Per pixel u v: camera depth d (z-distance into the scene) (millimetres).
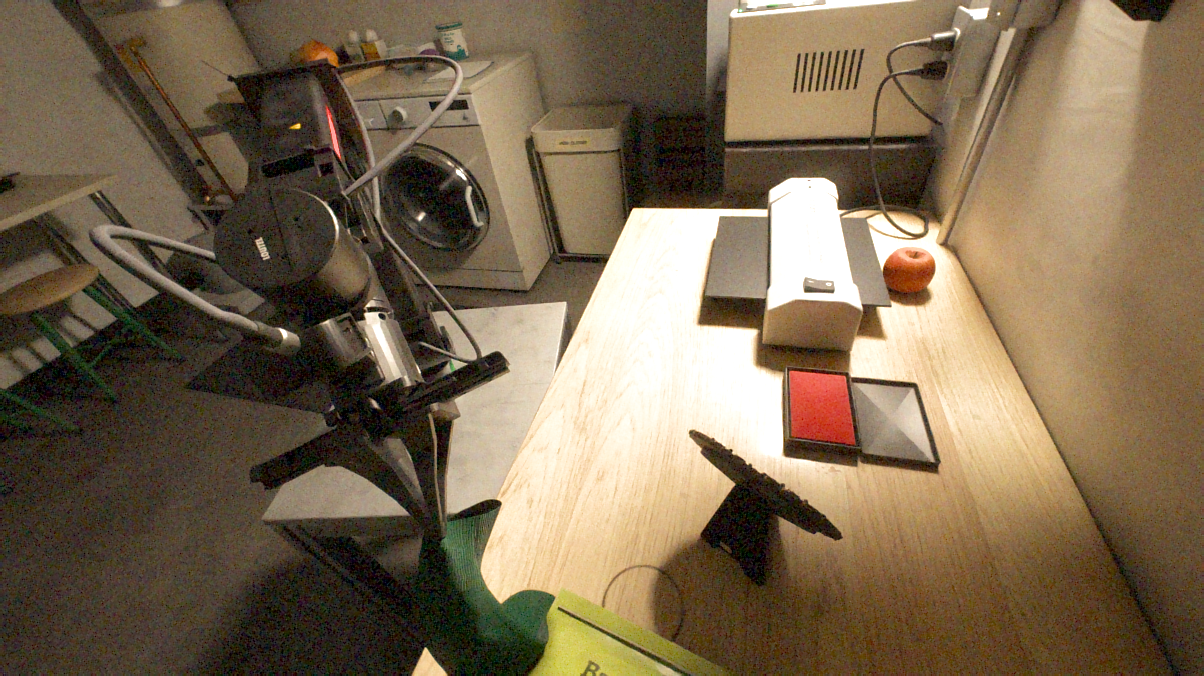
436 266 2125
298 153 353
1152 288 374
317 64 462
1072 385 454
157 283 182
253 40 2249
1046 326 499
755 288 651
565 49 1929
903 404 520
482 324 834
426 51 1776
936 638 358
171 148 2293
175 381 1907
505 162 1800
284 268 251
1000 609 367
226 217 254
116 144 2094
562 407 579
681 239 853
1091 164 453
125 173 2132
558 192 1990
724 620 384
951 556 400
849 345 579
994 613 366
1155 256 373
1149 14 390
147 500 1466
